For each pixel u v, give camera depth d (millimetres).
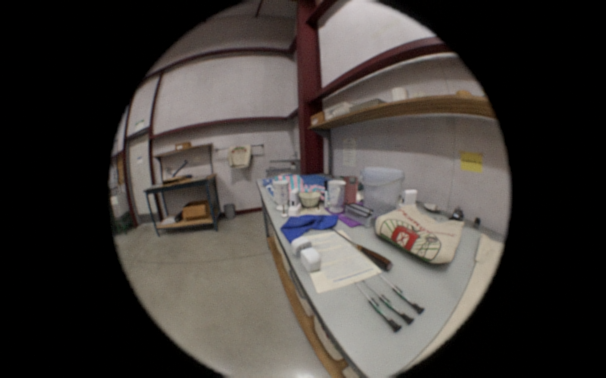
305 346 635
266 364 450
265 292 1135
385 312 197
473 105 240
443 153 602
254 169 2832
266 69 2337
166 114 1716
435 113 539
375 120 1055
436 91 510
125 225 1295
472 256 238
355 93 1181
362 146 1262
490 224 319
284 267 1238
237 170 2698
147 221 1969
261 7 1277
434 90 519
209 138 2311
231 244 1850
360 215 538
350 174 1489
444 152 594
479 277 147
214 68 1874
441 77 426
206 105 2092
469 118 372
